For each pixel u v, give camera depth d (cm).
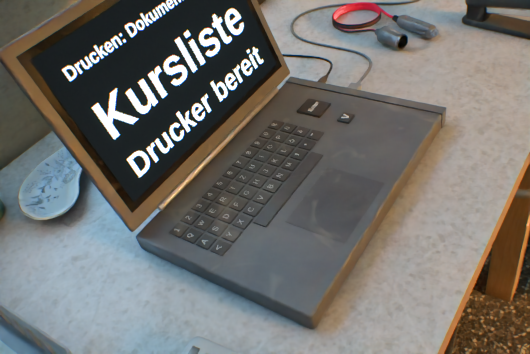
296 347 46.1
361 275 50.3
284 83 76.9
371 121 63.1
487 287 127.3
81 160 51.1
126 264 56.7
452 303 46.5
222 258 51.8
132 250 58.0
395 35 76.5
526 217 106.3
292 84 72.0
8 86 81.8
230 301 50.8
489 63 71.6
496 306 126.4
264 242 52.3
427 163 59.7
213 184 59.8
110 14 52.7
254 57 67.5
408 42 79.1
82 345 50.2
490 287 126.7
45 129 89.2
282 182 58.2
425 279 48.8
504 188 55.1
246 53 66.5
